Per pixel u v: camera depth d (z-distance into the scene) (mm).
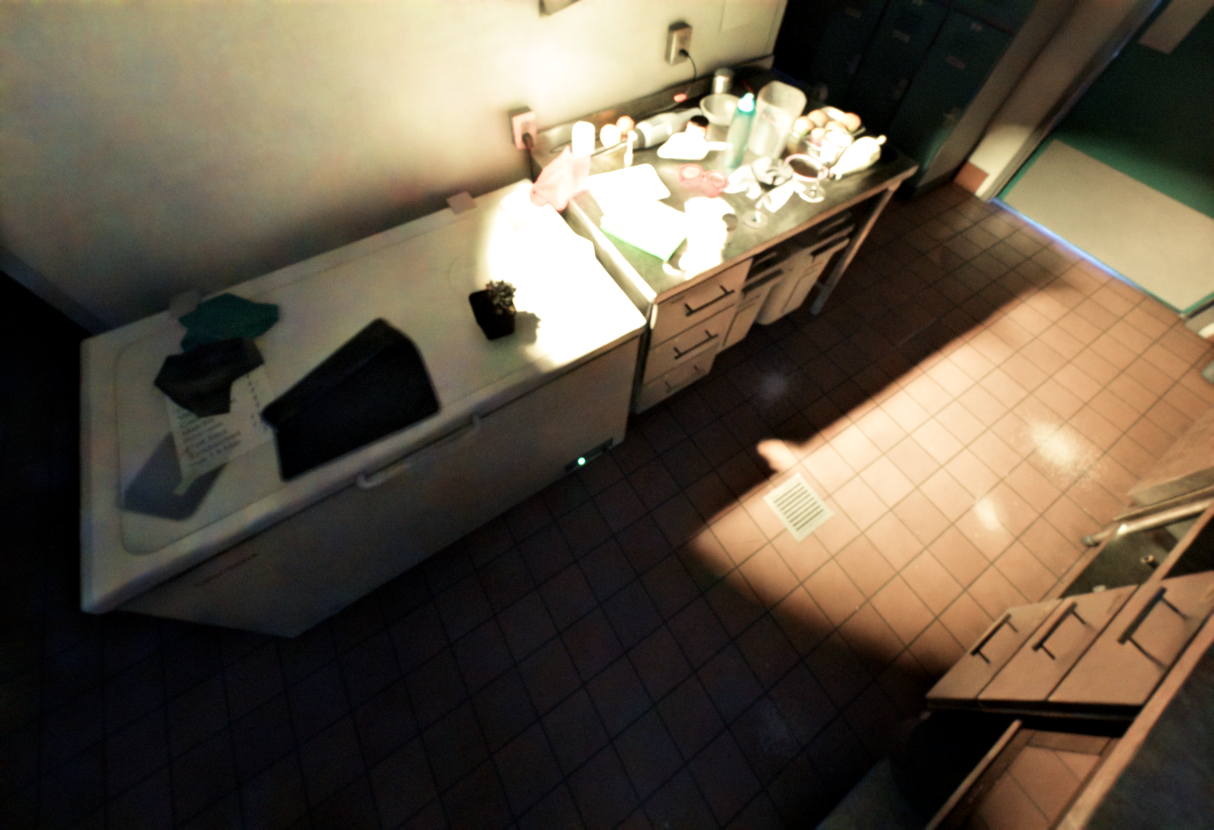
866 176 1604
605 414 1610
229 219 1303
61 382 2104
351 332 1256
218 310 1255
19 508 1797
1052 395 2143
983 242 2700
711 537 1776
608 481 1890
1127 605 1113
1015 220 2811
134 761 1397
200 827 1321
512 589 1668
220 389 1147
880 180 1593
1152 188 2313
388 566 1520
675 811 1354
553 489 1869
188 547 952
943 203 2889
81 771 1383
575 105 1640
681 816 1349
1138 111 2248
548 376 1212
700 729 1458
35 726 1439
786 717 1478
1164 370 2228
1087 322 2383
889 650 1582
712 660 1559
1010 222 2800
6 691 1485
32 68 925
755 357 2234
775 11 1826
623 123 1686
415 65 1284
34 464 1894
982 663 1325
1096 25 2222
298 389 1152
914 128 2667
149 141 1096
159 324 1261
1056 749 930
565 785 1382
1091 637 1099
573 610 1634
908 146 2734
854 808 1242
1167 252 2359
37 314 2313
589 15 1446
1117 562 1574
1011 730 1066
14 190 1032
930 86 2514
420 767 1399
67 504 1808
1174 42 2073
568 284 1362
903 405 2102
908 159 1662
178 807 1343
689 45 1668
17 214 1062
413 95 1335
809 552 1751
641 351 1542
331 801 1355
